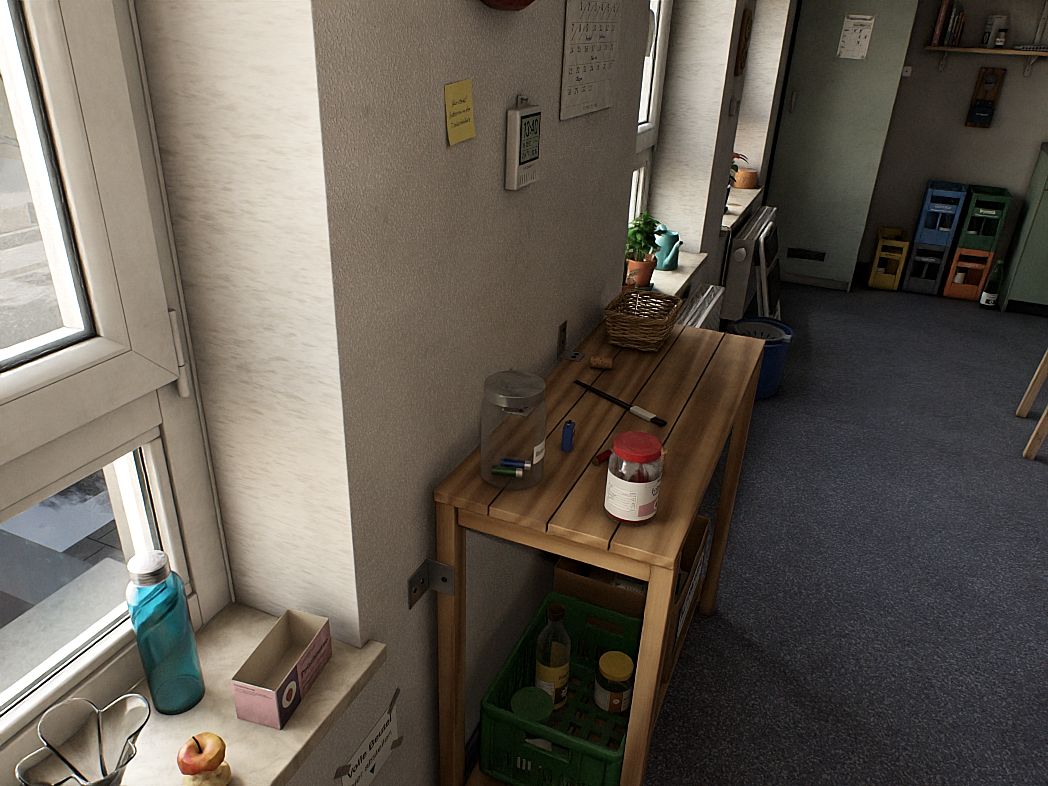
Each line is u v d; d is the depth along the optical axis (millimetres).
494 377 1169
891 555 2382
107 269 830
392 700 1246
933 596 2218
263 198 850
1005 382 3588
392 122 899
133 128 822
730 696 1861
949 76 4488
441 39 959
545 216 1413
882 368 3678
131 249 852
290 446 994
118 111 801
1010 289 4401
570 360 1637
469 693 1591
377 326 964
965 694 1896
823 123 4358
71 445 860
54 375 799
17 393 765
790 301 4505
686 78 2783
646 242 2475
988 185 4628
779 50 3991
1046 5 4178
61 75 742
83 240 810
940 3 4324
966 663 1988
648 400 1481
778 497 2647
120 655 995
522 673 1652
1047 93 4339
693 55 2743
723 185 3198
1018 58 4327
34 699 903
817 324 4179
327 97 784
